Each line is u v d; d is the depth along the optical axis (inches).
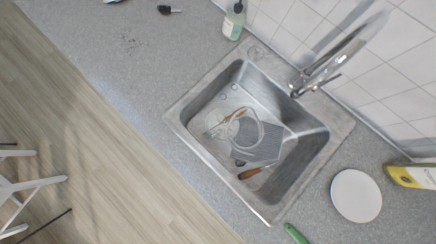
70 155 57.94
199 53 26.65
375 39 17.00
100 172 56.86
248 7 24.79
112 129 60.10
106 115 61.19
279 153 28.21
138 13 28.14
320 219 21.64
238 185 22.32
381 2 14.90
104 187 55.84
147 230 53.23
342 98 24.37
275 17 22.91
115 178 56.50
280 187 24.26
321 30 19.97
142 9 28.32
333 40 19.81
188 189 56.05
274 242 21.00
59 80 63.92
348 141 23.89
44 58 65.84
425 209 22.06
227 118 27.97
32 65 65.12
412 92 17.92
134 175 56.79
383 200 22.24
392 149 23.72
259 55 26.26
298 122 28.07
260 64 26.26
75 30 27.27
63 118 60.74
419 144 21.22
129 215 54.10
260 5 23.23
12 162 57.19
